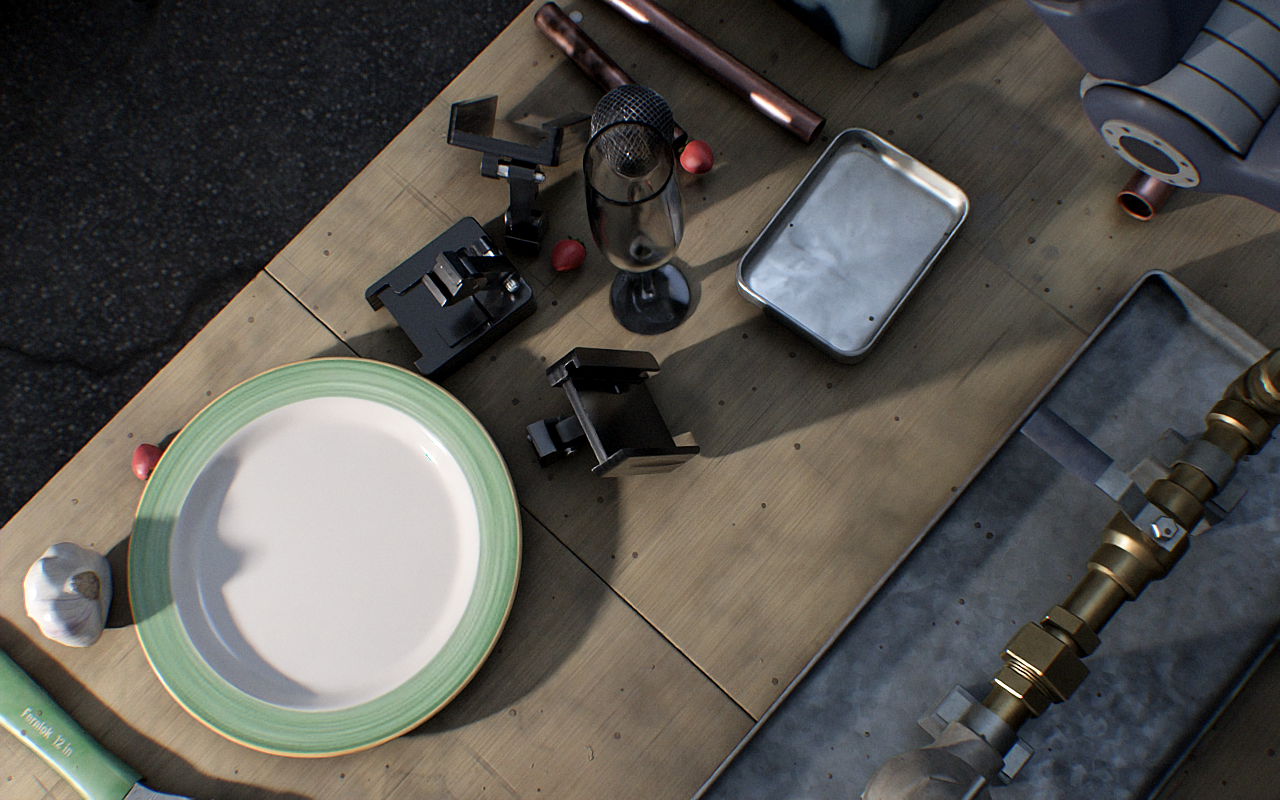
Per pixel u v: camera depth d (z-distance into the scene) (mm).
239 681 906
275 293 1000
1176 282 931
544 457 927
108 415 1903
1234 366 933
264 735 890
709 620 913
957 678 888
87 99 2045
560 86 1031
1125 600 822
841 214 983
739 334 967
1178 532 800
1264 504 905
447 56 2024
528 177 932
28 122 2041
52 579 900
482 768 896
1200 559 898
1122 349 941
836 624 907
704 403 955
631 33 1040
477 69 1040
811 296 967
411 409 947
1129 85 702
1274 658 882
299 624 923
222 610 930
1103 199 977
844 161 994
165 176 2000
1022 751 817
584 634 916
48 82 2058
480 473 930
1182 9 661
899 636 898
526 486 947
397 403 949
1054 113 998
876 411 945
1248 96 685
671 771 888
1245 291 951
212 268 1954
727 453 944
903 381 950
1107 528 833
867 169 991
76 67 2062
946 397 944
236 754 910
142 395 985
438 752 901
